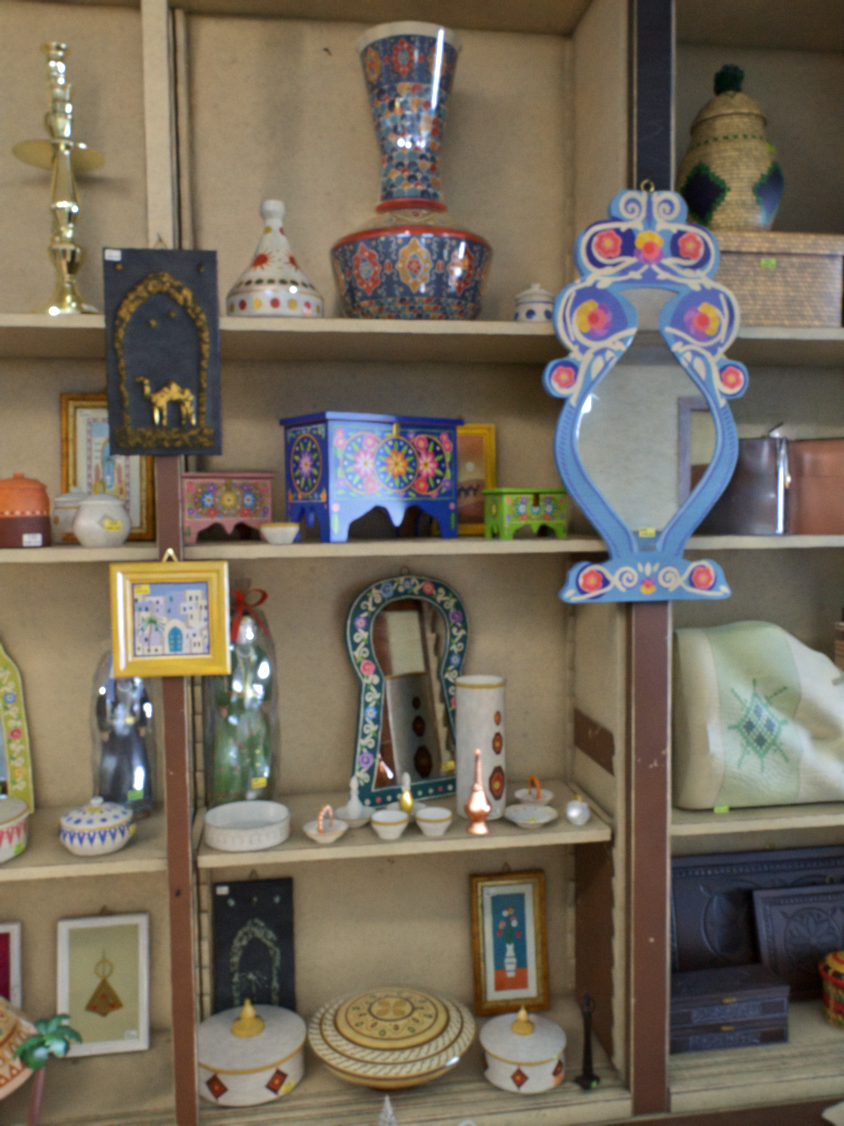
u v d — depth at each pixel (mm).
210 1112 1440
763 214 1513
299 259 1618
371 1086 1414
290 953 1660
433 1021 1507
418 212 1424
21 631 1588
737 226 1511
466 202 1655
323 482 1399
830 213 1758
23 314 1297
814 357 1657
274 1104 1458
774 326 1465
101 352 1517
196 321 1292
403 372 1657
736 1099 1501
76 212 1349
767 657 1525
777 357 1652
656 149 1385
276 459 1634
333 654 1670
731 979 1628
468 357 1612
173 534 1318
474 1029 1521
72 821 1379
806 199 1749
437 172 1475
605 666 1552
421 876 1720
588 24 1569
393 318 1428
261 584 1643
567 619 1716
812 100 1739
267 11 1569
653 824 1452
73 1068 1558
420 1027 1488
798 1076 1517
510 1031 1537
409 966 1728
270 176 1602
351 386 1645
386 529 1670
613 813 1529
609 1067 1555
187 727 1344
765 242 1472
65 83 1331
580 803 1497
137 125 1565
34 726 1601
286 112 1599
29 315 1299
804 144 1742
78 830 1368
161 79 1278
